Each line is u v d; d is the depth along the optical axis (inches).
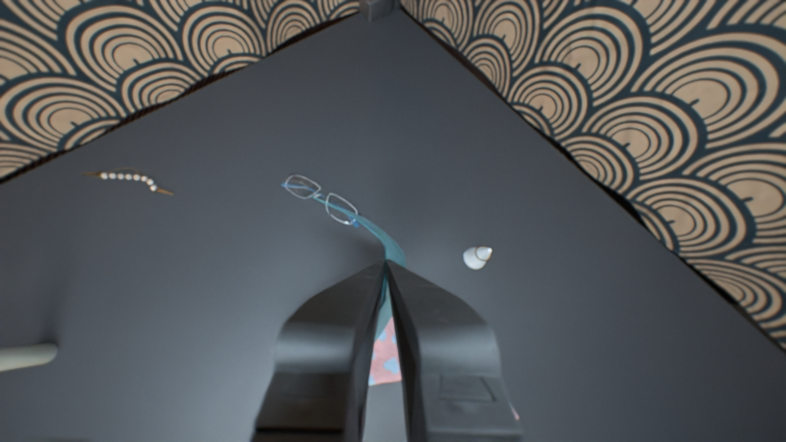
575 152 18.08
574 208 17.01
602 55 13.78
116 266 14.46
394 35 21.32
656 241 16.54
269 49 19.91
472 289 15.01
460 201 16.77
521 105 18.90
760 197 12.14
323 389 2.46
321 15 20.96
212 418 12.44
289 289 14.51
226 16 16.41
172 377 12.90
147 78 16.48
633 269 15.87
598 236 16.46
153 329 13.54
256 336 13.67
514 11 16.28
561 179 17.68
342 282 4.07
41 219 15.09
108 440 11.98
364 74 19.82
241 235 15.36
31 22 12.26
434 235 15.95
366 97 19.12
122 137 17.07
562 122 17.55
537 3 14.96
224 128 17.67
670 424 13.30
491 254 15.73
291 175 16.18
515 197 17.06
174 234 15.19
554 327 14.55
